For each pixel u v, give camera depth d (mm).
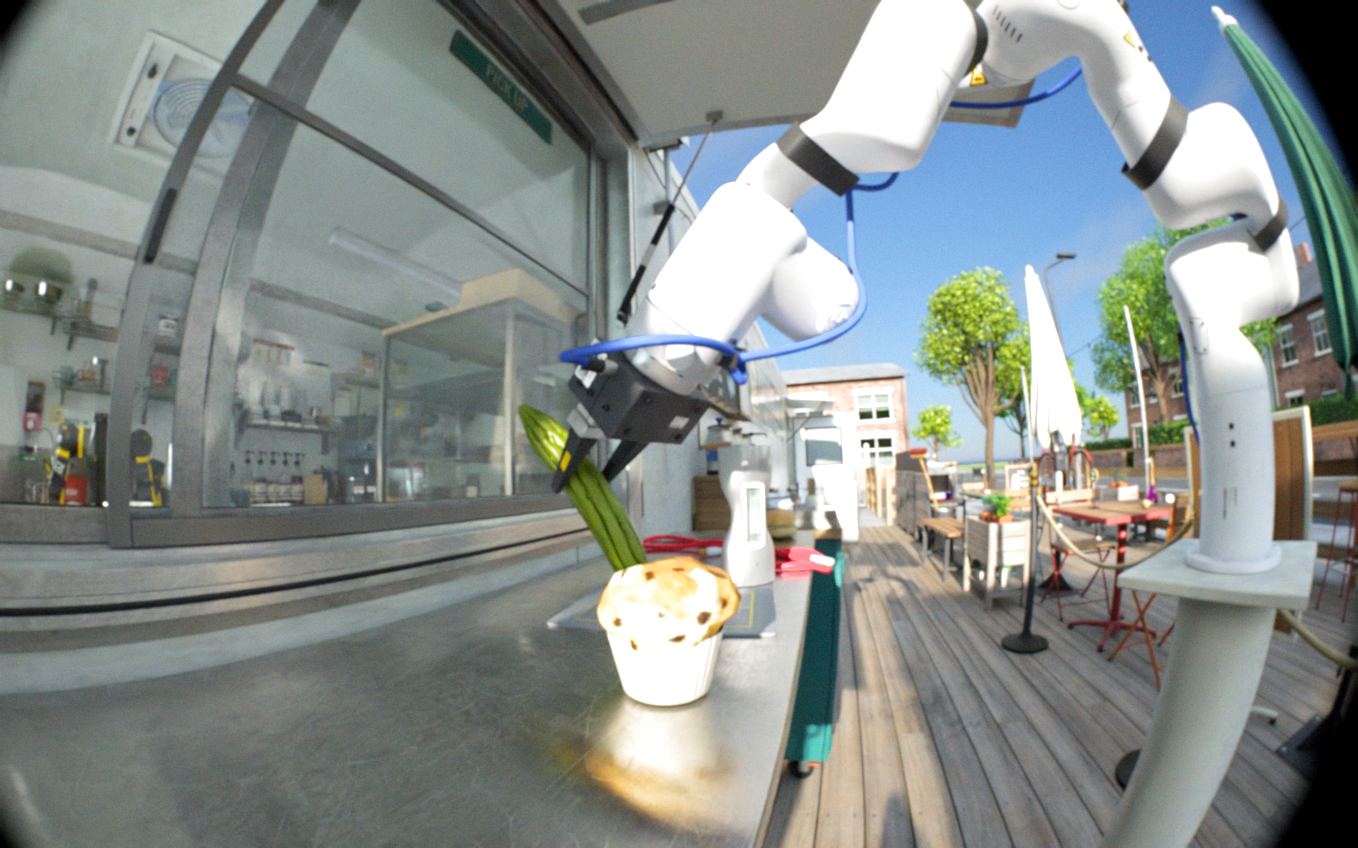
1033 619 2099
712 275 276
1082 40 137
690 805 128
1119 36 111
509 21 555
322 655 235
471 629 324
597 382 320
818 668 1211
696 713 198
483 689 222
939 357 12280
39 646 80
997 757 1023
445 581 476
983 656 1834
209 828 63
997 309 9514
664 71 750
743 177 338
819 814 1017
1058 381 2465
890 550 5065
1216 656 135
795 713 1221
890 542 5600
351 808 105
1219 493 173
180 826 56
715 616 203
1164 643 1144
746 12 570
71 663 103
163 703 117
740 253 268
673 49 685
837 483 5934
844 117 256
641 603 205
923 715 1455
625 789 139
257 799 90
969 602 2715
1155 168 165
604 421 314
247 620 256
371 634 354
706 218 277
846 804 1037
